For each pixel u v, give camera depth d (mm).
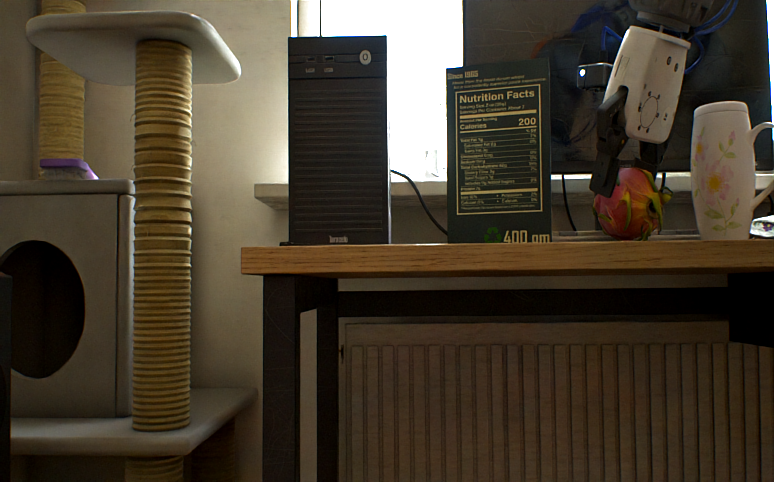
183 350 1081
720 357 1403
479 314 1330
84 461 1530
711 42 1188
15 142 1493
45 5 1428
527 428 1407
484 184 895
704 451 1395
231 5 1569
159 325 1057
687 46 830
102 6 1578
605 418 1404
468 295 1332
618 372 1408
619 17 1194
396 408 1422
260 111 1556
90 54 1146
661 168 1180
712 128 867
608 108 819
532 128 881
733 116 860
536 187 877
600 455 1405
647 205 822
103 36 1066
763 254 775
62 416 1172
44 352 1501
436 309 1332
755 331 1200
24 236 1189
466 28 1201
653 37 818
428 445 1416
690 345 1406
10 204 1192
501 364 1415
